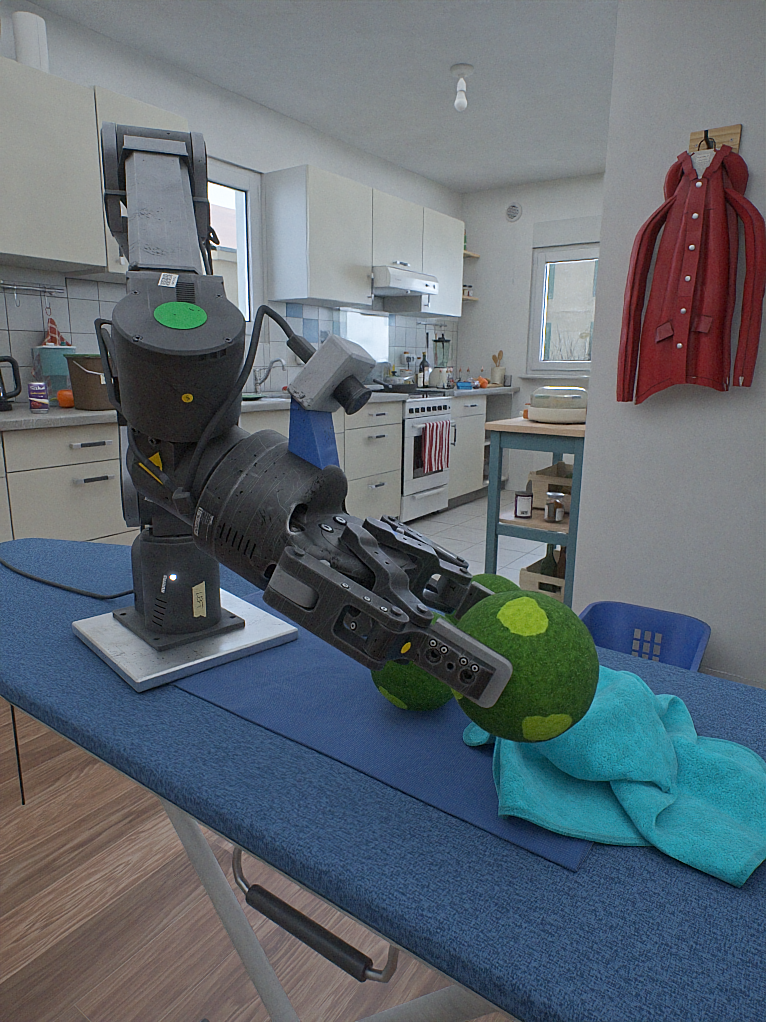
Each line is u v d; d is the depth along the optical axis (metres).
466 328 5.693
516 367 5.484
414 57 3.044
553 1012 0.251
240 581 0.720
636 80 2.083
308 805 0.359
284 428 3.284
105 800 1.648
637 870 0.315
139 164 0.507
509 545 3.979
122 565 0.772
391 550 0.335
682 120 2.027
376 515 4.056
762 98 1.901
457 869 0.315
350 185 3.830
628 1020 0.243
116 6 2.629
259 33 2.835
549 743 0.360
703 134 1.988
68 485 2.393
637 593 2.352
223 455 0.325
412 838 0.335
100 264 2.642
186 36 2.867
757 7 1.873
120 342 0.284
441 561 0.354
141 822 1.571
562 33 2.809
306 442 0.319
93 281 2.961
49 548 0.838
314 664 0.521
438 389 4.791
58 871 1.418
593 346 2.298
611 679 0.404
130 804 1.634
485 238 5.455
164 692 0.479
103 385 2.525
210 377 0.293
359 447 3.820
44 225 2.444
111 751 0.418
